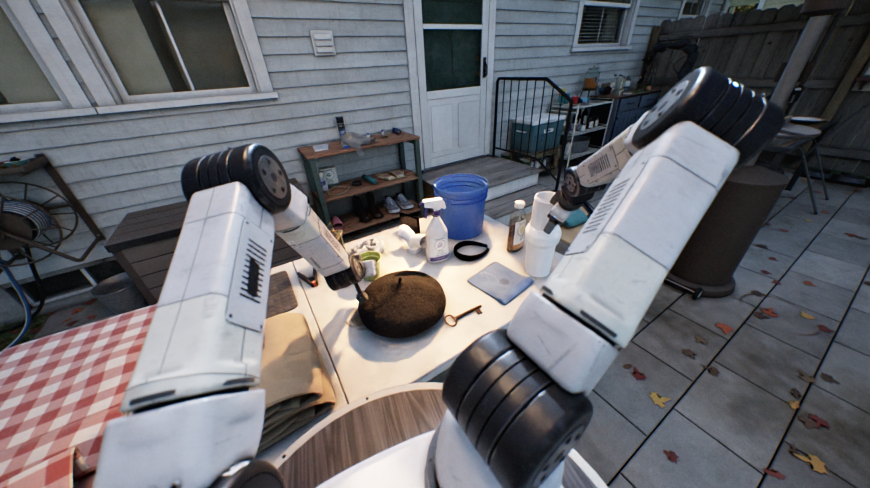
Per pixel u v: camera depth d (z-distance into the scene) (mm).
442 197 1216
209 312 277
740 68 3977
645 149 342
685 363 1522
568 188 712
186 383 241
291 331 738
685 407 1336
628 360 1554
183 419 227
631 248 291
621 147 492
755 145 300
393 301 853
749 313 1788
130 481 214
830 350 1546
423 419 498
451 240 1298
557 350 281
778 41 3641
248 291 321
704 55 4232
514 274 1058
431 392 539
